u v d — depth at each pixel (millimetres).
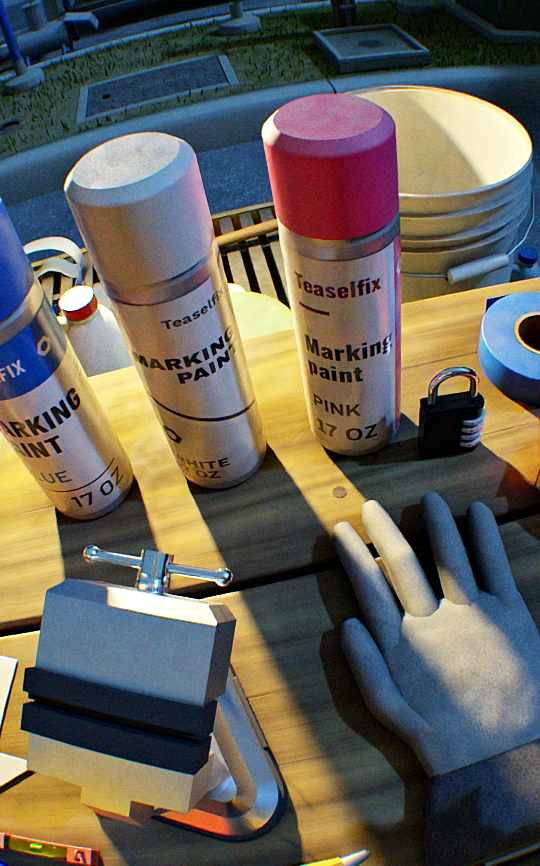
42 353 367
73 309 773
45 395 384
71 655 260
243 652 416
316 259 347
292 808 352
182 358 377
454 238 722
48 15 3621
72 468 436
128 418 543
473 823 313
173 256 324
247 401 439
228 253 1244
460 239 735
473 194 684
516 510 451
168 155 302
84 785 249
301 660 408
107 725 250
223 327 380
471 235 723
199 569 287
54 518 495
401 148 931
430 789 335
